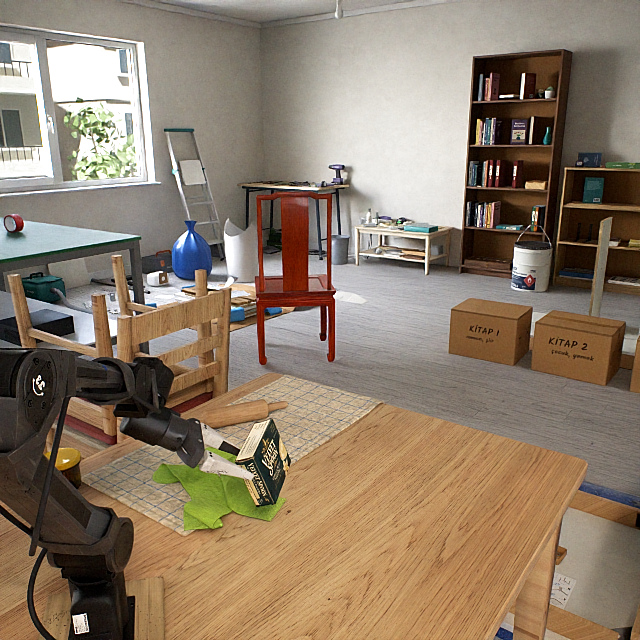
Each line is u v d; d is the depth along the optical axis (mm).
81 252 3301
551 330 3499
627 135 5240
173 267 5942
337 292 5444
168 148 6425
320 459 1179
